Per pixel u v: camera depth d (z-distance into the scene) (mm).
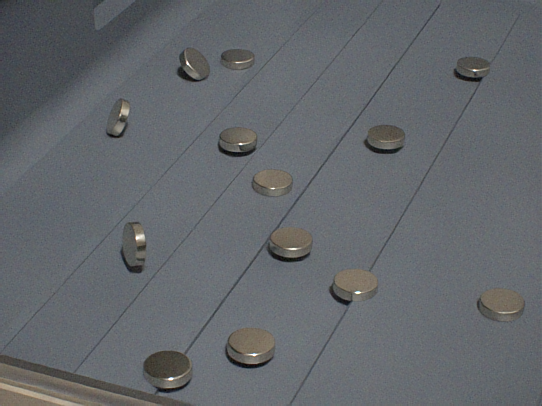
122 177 463
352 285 405
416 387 369
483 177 467
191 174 471
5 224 436
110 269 420
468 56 557
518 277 415
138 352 381
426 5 594
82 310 402
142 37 555
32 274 412
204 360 382
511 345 386
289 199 452
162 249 430
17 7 465
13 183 463
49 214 442
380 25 575
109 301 406
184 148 484
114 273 418
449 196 456
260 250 430
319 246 433
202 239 431
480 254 426
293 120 500
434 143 493
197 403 366
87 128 492
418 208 449
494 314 395
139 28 555
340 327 392
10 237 430
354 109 508
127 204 450
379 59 546
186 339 386
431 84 534
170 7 578
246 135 483
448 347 385
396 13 586
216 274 414
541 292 409
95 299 406
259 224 439
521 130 497
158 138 486
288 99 520
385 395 366
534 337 389
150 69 534
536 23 581
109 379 370
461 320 396
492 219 444
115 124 480
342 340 387
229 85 523
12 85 470
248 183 461
